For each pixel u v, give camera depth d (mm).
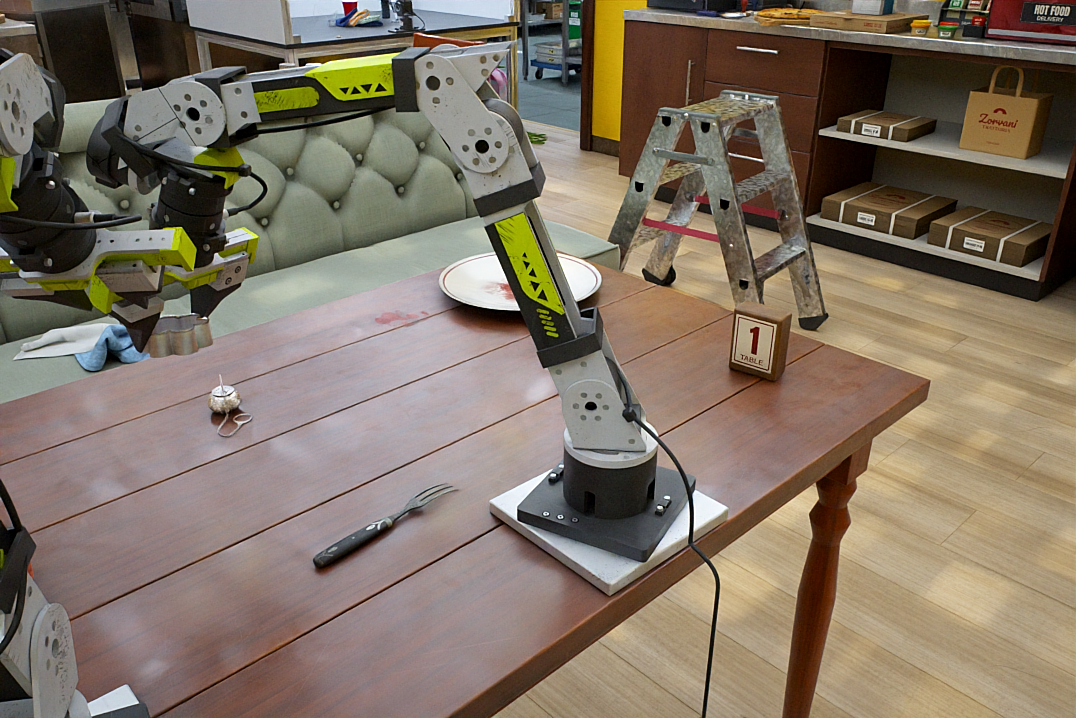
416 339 1335
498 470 1021
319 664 758
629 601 846
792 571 2004
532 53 9364
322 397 1176
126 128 770
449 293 1438
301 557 884
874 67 3909
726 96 3045
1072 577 1983
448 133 746
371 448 1063
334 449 1062
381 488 990
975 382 2805
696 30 4018
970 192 3916
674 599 1923
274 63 5426
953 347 3030
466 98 731
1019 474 2346
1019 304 3360
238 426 1110
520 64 8689
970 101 3372
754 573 1998
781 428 1102
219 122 759
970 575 1990
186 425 1112
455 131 744
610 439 861
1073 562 2029
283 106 749
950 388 2770
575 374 840
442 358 1278
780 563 2028
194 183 789
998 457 2420
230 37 4547
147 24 5327
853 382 1209
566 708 1660
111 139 768
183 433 1095
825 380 1215
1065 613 1882
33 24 4827
